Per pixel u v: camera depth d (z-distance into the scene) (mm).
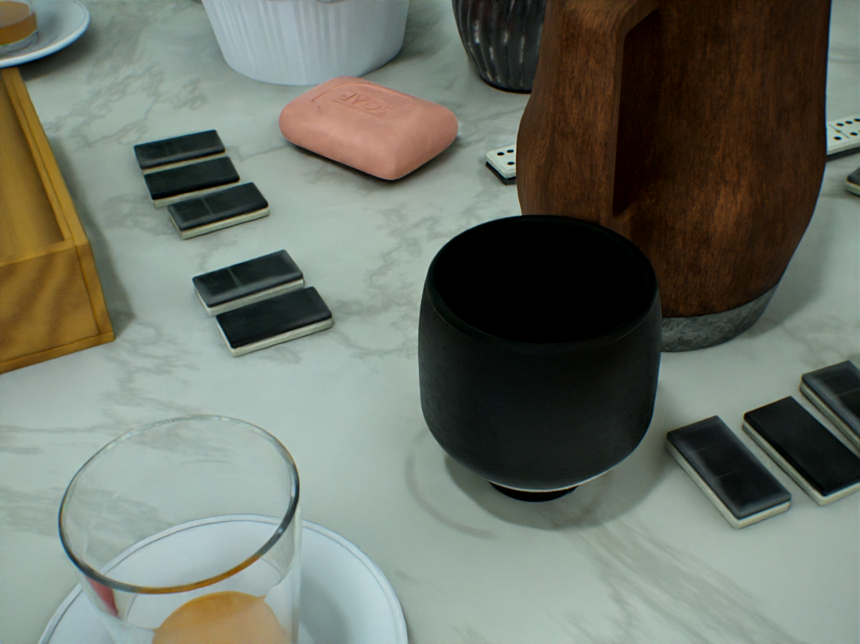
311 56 680
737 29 391
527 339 443
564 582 390
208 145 624
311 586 378
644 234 434
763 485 410
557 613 380
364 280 534
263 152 633
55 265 470
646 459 435
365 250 554
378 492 427
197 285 521
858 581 386
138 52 744
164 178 597
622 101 416
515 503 420
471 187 596
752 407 456
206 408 467
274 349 496
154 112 676
